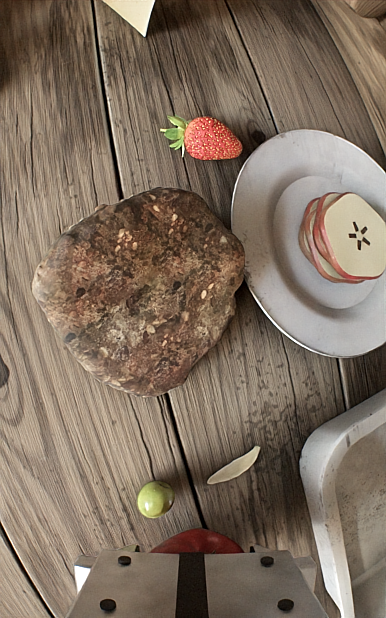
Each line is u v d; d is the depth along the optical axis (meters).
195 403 0.224
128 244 0.162
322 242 0.236
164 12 0.242
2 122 0.193
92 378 0.203
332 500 0.186
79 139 0.211
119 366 0.178
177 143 0.226
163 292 0.182
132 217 0.159
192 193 0.176
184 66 0.243
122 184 0.220
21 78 0.198
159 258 0.175
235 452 0.230
